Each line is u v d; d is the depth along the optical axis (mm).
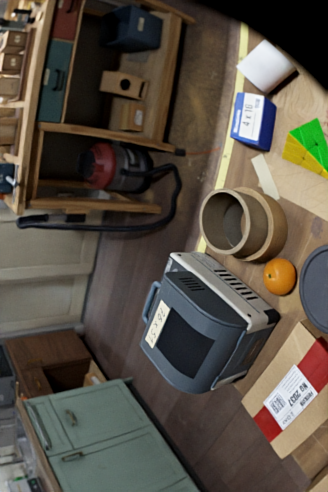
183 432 1839
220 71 1051
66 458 1689
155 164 1732
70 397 2074
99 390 2157
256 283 416
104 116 1793
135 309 2191
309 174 284
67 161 1977
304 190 300
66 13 863
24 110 1177
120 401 2097
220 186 441
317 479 259
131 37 1064
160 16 1018
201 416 1683
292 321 362
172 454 1771
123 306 2324
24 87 1117
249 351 396
